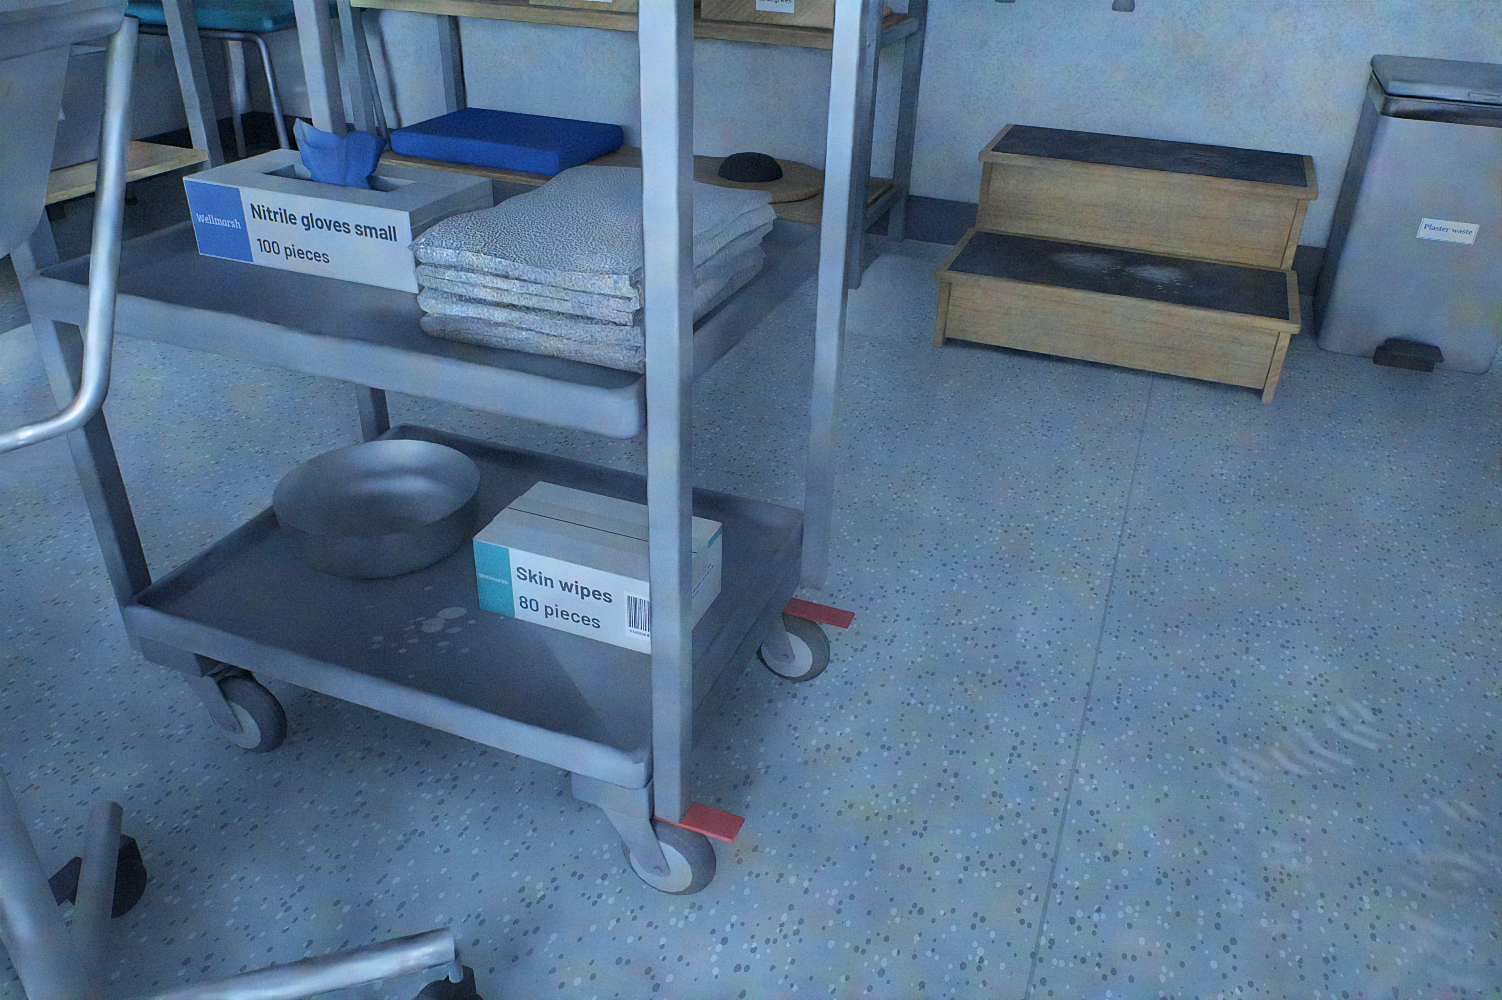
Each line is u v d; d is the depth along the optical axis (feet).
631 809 3.002
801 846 3.461
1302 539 5.127
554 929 3.171
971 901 3.299
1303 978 3.105
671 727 2.838
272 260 3.183
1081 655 4.332
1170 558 4.954
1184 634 4.470
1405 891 3.381
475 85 9.734
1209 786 3.739
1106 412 6.239
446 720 3.061
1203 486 5.534
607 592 3.302
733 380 6.461
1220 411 6.296
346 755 3.743
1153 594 4.707
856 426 5.994
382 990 2.987
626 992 3.004
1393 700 4.155
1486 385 6.728
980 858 3.442
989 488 5.451
